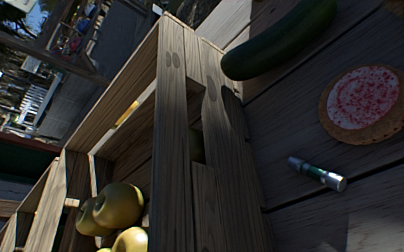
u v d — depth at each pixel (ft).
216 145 0.830
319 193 0.763
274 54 0.942
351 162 0.690
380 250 0.574
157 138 0.695
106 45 20.415
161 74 0.851
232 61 1.009
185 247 0.553
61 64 7.977
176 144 0.706
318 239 0.683
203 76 1.021
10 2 7.805
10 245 2.514
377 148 0.654
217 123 0.905
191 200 0.638
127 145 1.881
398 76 0.640
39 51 7.634
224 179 0.765
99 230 1.462
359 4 0.853
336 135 0.708
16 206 4.822
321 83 0.855
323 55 0.891
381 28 0.763
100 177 1.894
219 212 0.678
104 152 1.929
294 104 0.910
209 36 1.633
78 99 17.308
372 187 0.631
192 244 0.569
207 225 0.627
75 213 1.849
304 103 0.879
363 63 0.767
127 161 1.828
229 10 1.552
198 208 0.636
